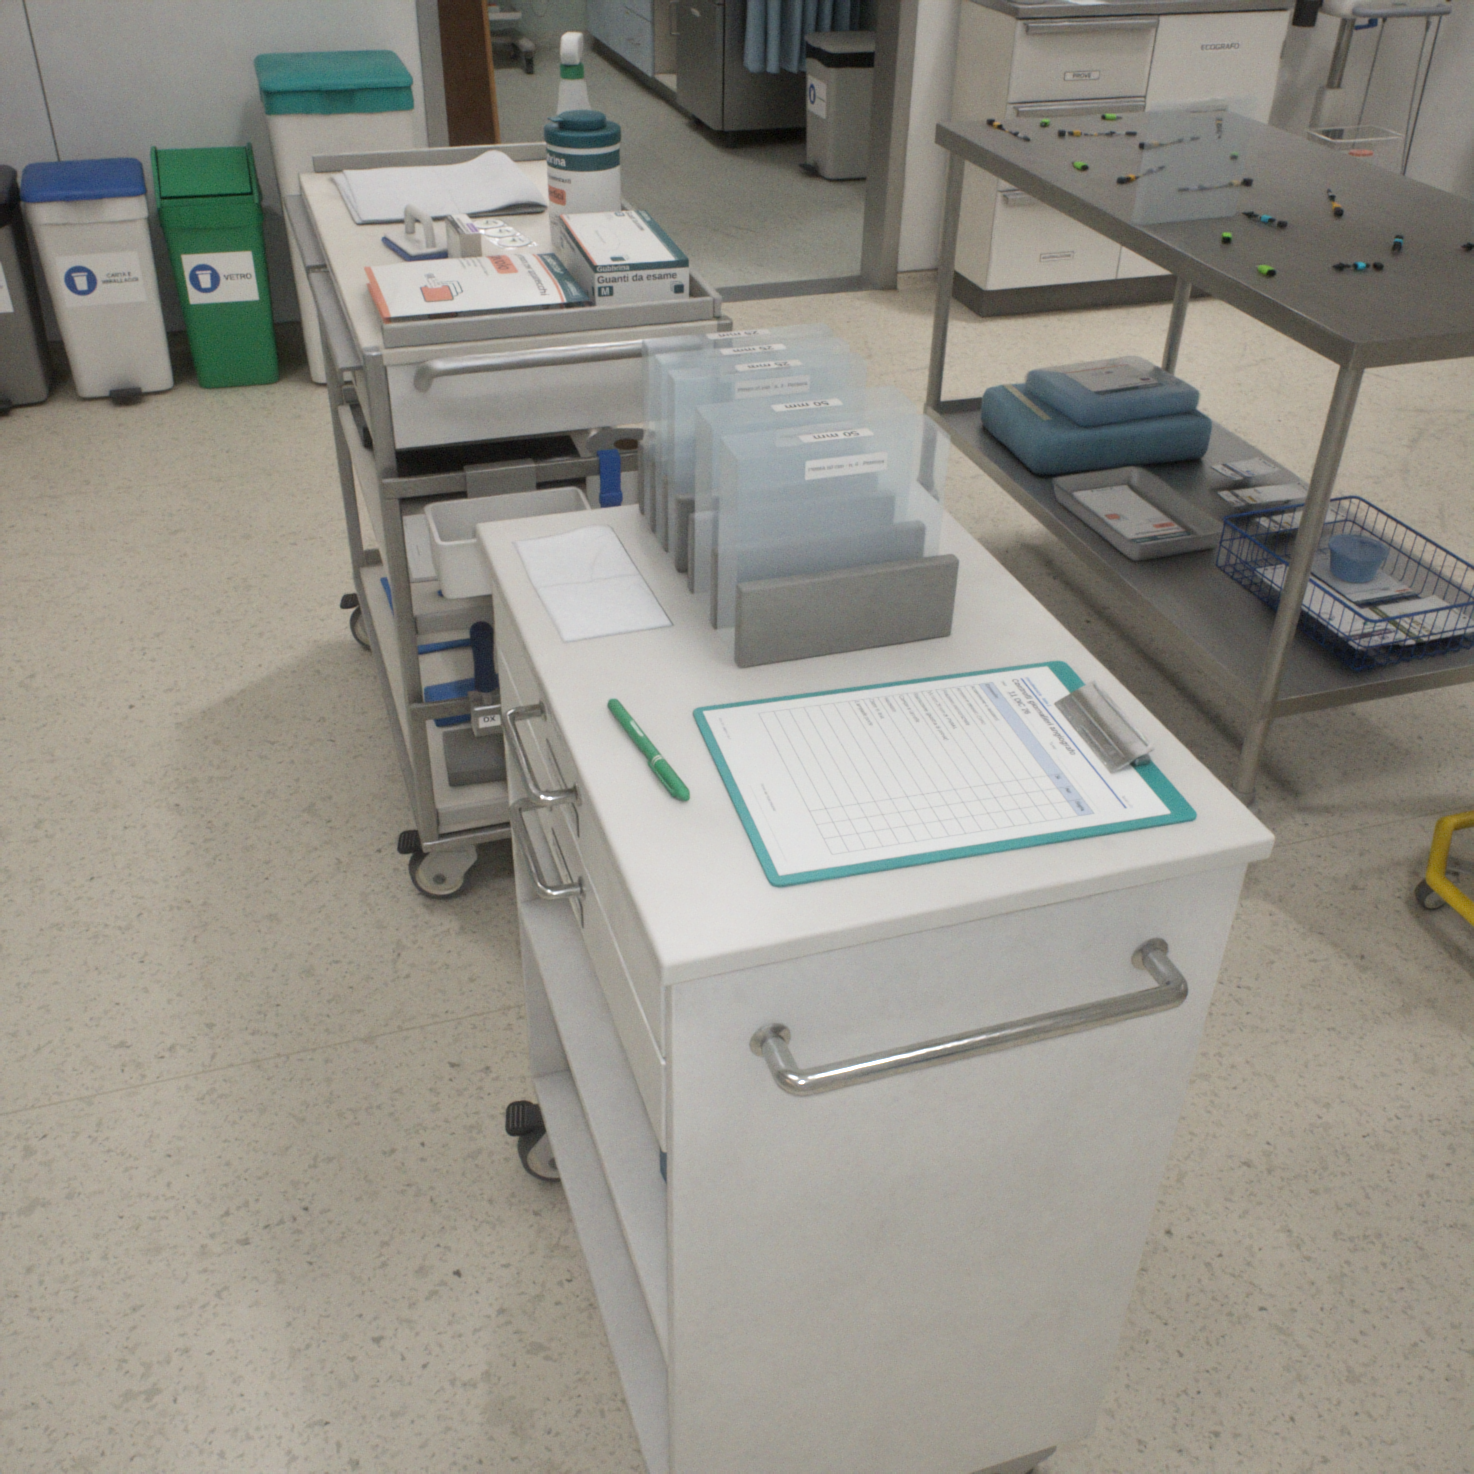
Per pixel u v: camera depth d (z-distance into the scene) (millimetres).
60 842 2487
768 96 6444
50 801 2579
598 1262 1653
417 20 4107
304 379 4210
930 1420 1402
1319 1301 1811
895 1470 1433
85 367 3985
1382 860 2520
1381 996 2250
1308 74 5040
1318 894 2443
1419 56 4734
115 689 2874
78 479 3642
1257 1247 1874
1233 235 2356
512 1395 1689
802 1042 1057
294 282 4166
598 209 2167
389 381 1871
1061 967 1103
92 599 3159
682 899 1012
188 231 3886
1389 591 2657
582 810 1195
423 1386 1695
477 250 2064
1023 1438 1479
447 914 2359
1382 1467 1640
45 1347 1726
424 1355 1727
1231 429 4050
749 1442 1323
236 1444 1635
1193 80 4489
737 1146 1097
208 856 2465
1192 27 4397
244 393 4116
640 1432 1491
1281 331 2093
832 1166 1146
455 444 2621
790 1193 1147
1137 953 1118
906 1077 1115
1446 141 5354
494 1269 1824
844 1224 1191
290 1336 1744
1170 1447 1654
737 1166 1110
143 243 3861
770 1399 1296
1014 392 3180
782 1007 1031
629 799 1103
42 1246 1838
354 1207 1895
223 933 2312
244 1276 1809
